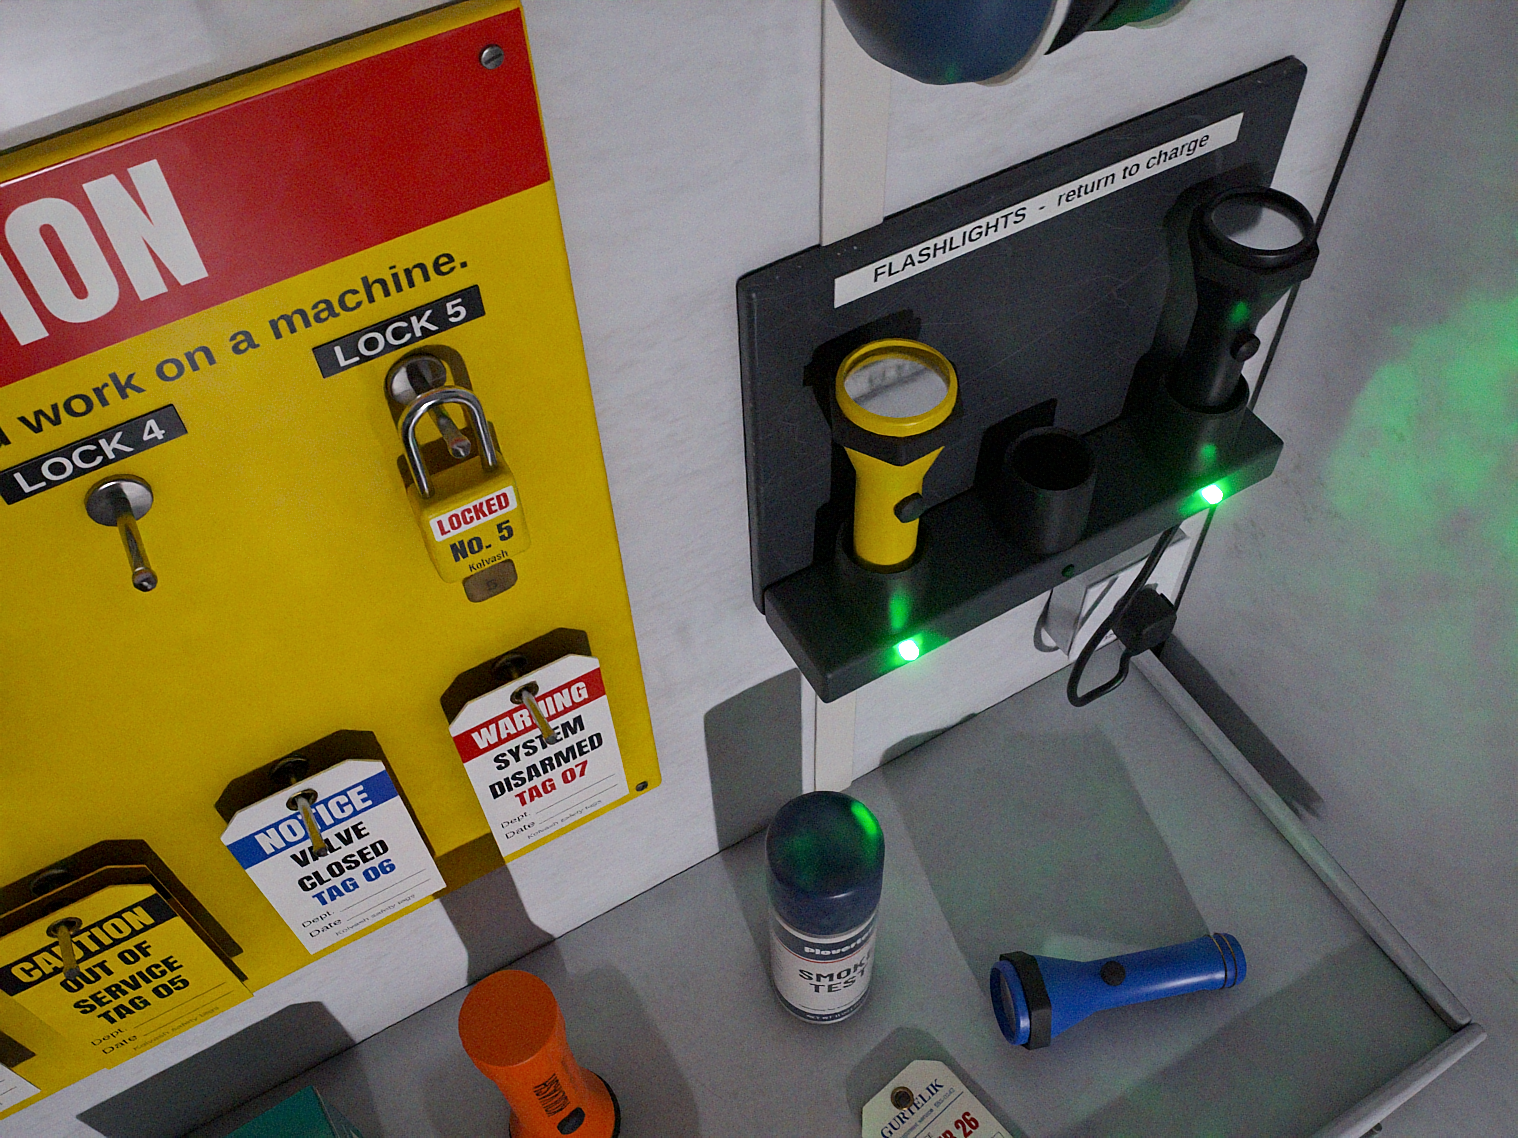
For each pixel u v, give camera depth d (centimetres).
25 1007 59.3
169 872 62.1
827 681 67.8
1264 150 65.5
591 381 55.2
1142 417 76.8
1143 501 73.2
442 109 41.7
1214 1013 86.8
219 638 53.0
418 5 40.2
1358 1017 86.3
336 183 41.6
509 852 72.7
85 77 36.7
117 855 59.3
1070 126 59.0
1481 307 67.4
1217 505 94.3
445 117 41.9
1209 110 61.2
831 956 77.7
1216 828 94.3
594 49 44.3
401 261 44.9
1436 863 89.1
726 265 54.4
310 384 46.6
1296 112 66.8
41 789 53.9
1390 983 87.5
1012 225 59.6
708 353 57.6
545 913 87.6
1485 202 64.6
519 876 82.2
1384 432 77.0
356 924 69.9
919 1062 85.1
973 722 99.9
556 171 47.0
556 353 51.4
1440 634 79.8
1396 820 91.0
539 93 44.4
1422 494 76.4
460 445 45.6
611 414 57.2
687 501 64.2
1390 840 92.5
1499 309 66.5
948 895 92.0
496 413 52.1
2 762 51.8
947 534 72.3
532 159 44.7
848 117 51.6
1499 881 84.2
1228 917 90.5
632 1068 85.8
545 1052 66.4
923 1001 87.8
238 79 38.5
